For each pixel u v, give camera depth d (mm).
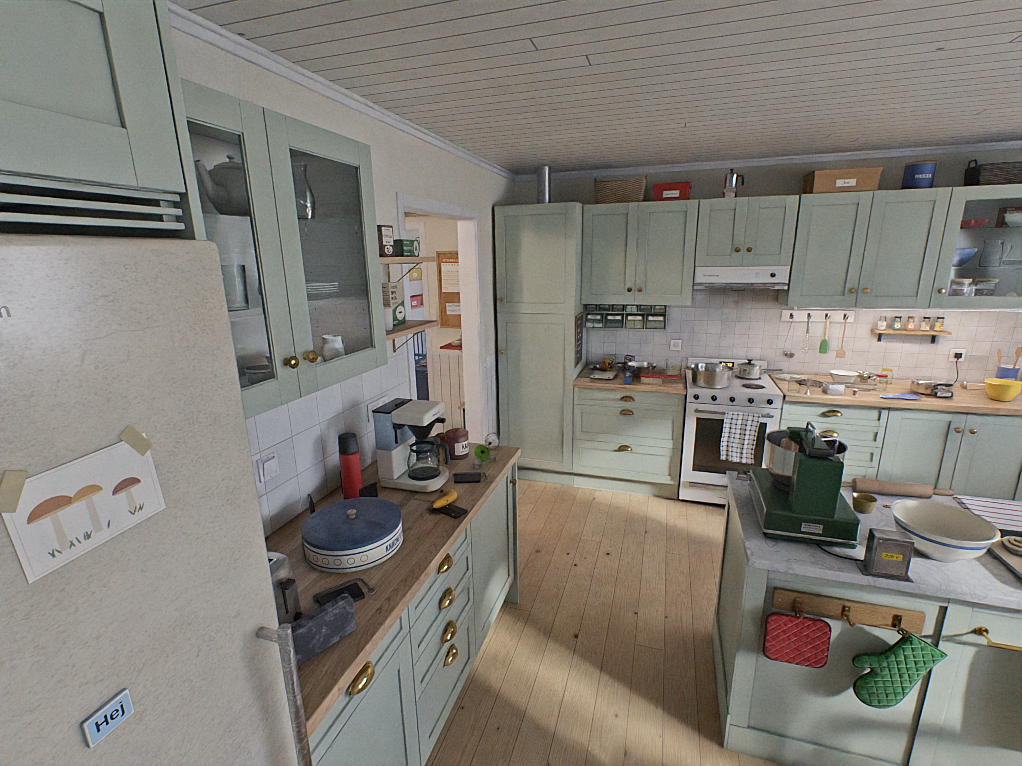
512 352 3791
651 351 4019
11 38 502
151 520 616
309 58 1596
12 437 479
